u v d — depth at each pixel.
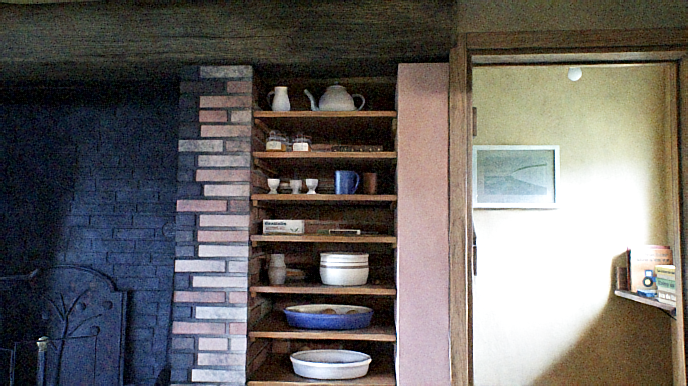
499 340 2.816
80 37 1.999
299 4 1.951
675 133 1.951
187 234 1.952
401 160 1.912
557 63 1.989
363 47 1.916
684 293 1.908
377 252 2.361
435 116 1.914
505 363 2.807
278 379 1.945
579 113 2.860
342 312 2.163
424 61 1.966
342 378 1.944
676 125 1.946
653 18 1.881
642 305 2.778
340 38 1.926
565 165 2.848
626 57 1.936
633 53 1.892
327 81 2.226
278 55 1.950
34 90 2.701
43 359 2.154
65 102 2.854
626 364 2.765
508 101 2.891
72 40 2.001
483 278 2.841
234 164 1.956
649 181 2.814
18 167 2.849
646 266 2.706
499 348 2.813
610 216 2.816
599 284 2.799
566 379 2.781
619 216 2.813
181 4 1.981
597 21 1.893
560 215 2.834
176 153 2.800
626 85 2.853
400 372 1.866
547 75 2.885
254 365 2.042
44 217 2.822
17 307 2.767
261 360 2.162
